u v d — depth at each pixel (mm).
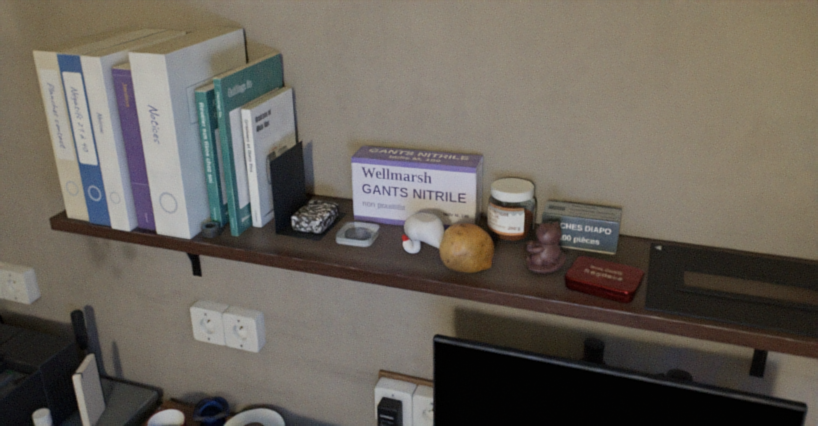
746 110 1118
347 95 1338
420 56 1262
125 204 1274
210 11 1369
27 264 1807
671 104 1152
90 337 1828
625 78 1161
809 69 1068
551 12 1162
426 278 1124
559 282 1107
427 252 1204
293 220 1273
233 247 1230
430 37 1244
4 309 1902
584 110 1201
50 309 1840
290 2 1307
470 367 1148
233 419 1618
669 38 1117
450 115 1284
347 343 1555
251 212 1302
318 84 1349
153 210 1279
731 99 1119
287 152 1276
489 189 1311
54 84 1243
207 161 1260
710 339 1001
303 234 1269
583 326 1349
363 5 1263
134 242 1300
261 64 1276
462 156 1271
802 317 1003
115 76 1199
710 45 1101
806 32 1052
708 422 1043
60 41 1515
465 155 1275
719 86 1118
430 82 1274
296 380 1644
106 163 1253
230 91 1194
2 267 1803
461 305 1422
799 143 1110
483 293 1095
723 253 1178
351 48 1301
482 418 1177
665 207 1215
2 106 1638
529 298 1072
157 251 1642
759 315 1010
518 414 1150
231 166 1223
